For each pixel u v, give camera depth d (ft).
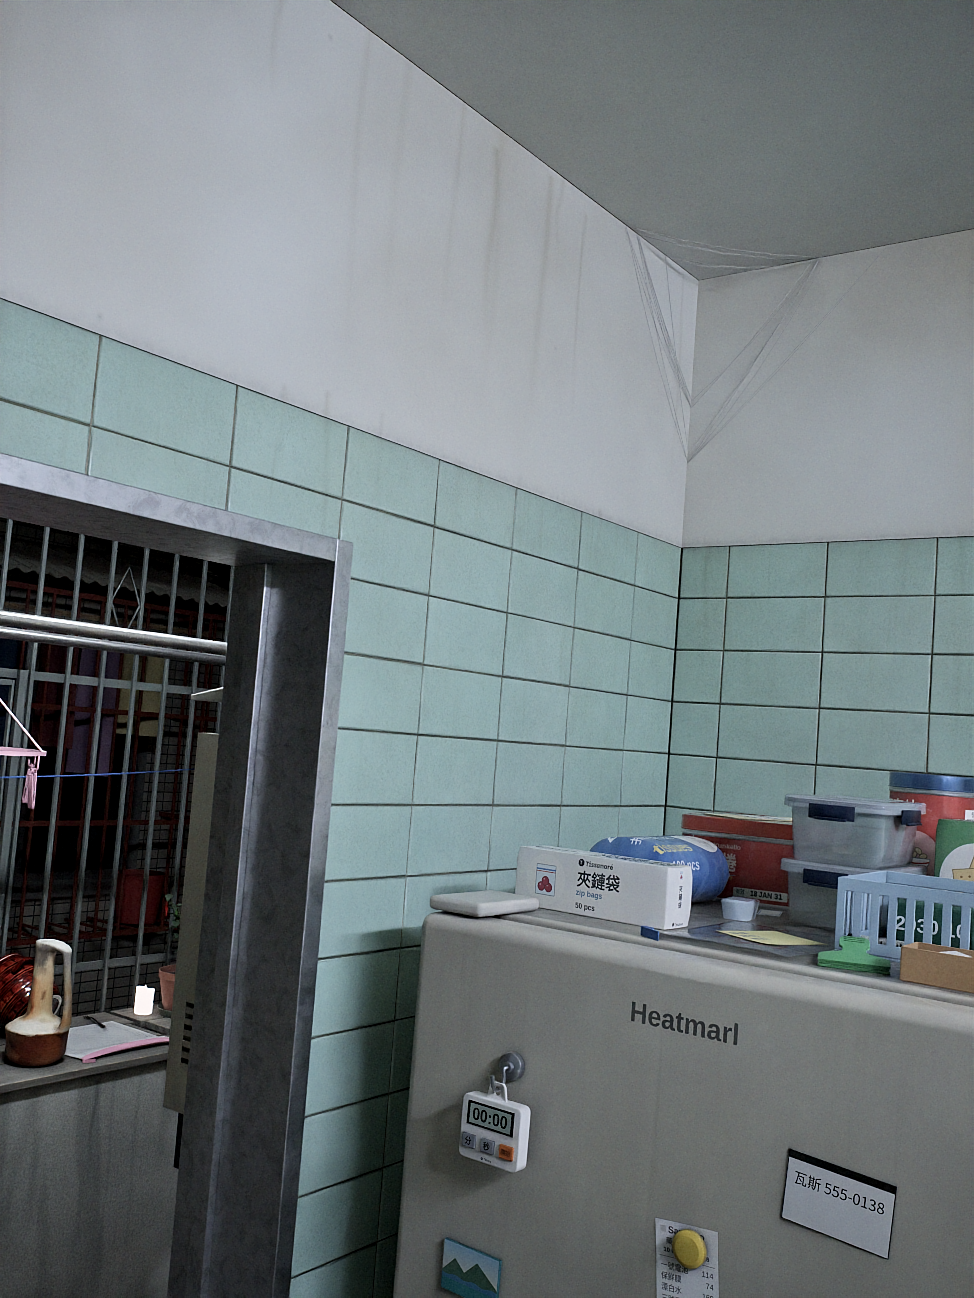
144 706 19.360
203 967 4.291
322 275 4.068
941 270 5.481
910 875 4.022
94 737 11.624
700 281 6.231
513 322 4.946
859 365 5.666
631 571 5.726
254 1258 3.991
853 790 5.462
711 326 6.164
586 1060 3.509
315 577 4.163
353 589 4.203
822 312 5.807
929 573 5.362
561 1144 3.529
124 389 3.438
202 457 3.672
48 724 18.373
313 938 4.052
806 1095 3.112
